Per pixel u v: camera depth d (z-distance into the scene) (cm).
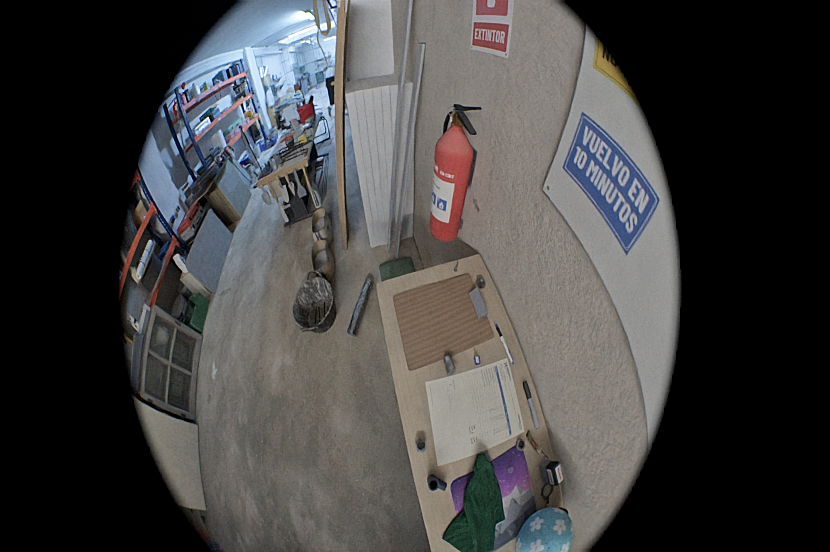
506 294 62.7
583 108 17.6
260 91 371.3
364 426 122.3
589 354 29.1
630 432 13.7
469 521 32.4
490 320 61.5
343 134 123.9
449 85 62.3
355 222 217.2
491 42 32.1
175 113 91.4
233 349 148.8
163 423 61.1
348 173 273.2
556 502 30.5
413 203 171.1
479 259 73.6
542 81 24.6
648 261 12.3
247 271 195.4
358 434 119.7
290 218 231.0
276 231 223.8
